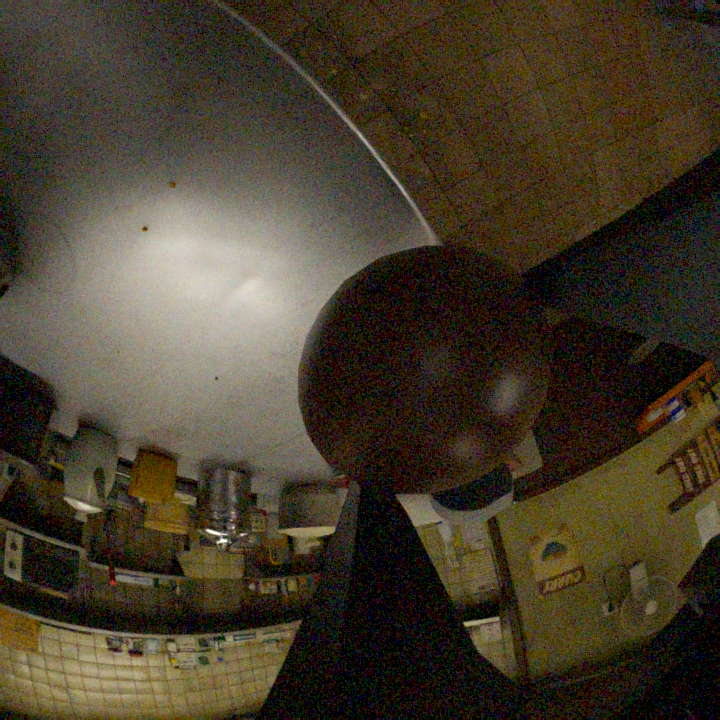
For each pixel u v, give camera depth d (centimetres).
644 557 73.5
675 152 59.4
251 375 17.7
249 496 33.1
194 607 106.6
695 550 49.9
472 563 140.0
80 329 12.0
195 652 76.6
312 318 14.6
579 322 161.8
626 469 106.4
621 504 99.5
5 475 56.7
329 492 40.8
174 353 15.0
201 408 20.1
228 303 13.0
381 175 9.2
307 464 32.6
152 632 68.0
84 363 14.1
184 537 131.0
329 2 37.7
